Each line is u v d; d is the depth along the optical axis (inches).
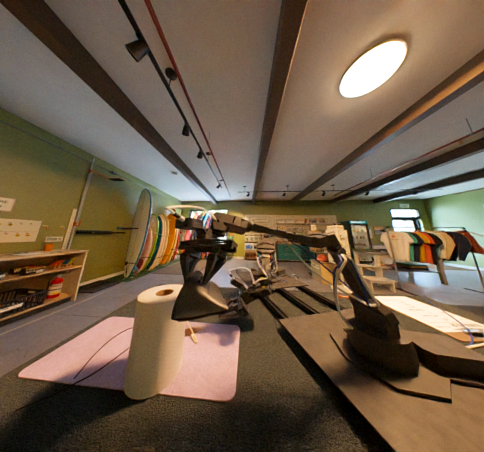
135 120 60.52
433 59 43.32
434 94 51.33
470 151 81.02
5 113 63.33
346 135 76.67
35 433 8.98
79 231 88.81
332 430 9.30
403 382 11.15
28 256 57.52
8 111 64.12
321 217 211.48
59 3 33.62
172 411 10.18
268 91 52.32
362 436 9.04
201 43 40.37
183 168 106.55
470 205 161.85
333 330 17.15
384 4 33.16
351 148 88.04
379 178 133.33
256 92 54.09
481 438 8.28
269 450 8.40
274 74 42.39
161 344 11.88
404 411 9.51
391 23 36.10
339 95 54.83
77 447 8.42
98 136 80.05
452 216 175.97
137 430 9.18
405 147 86.36
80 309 65.30
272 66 44.26
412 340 13.92
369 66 43.35
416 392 10.48
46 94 55.95
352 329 14.47
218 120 67.67
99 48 41.75
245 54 42.71
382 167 111.89
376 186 139.60
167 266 152.28
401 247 97.10
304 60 43.99
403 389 10.64
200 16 35.35
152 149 91.81
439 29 37.04
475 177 116.37
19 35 39.20
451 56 42.55
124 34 38.74
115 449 8.36
